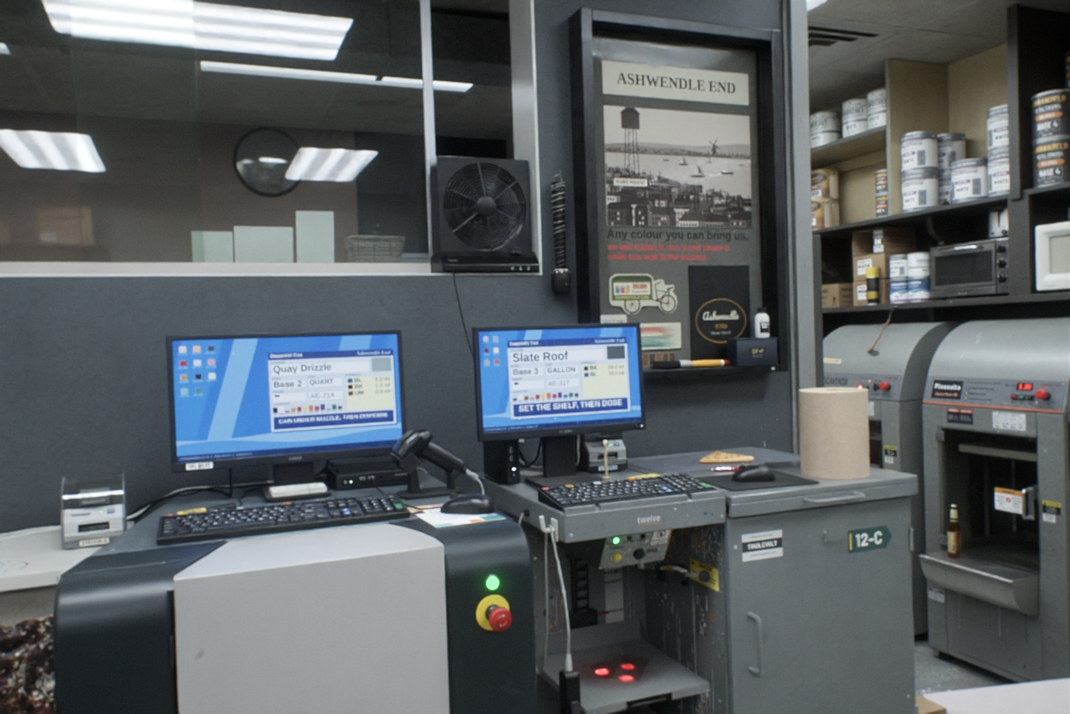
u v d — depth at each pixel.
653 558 1.862
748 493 1.859
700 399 2.633
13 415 1.957
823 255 5.145
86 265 2.108
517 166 2.431
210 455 1.846
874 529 1.991
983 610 3.692
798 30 2.725
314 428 1.929
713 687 1.916
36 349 1.972
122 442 2.039
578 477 2.060
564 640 2.069
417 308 2.301
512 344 2.011
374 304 2.258
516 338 2.015
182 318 2.085
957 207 4.005
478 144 4.923
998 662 3.635
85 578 1.295
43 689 1.524
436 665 1.419
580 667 1.972
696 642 1.974
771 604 1.886
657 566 1.937
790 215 2.741
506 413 1.999
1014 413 3.512
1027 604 3.421
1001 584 3.434
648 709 2.183
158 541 1.476
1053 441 3.359
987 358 3.700
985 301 3.883
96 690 1.251
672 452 2.597
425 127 2.449
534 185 2.441
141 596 1.285
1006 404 3.548
